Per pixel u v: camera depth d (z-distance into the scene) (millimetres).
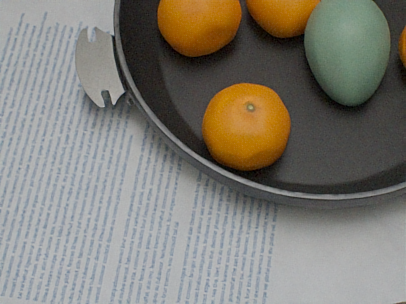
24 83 729
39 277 661
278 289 662
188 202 689
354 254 675
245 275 666
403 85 733
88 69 689
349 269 670
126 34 713
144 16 742
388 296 662
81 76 686
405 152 707
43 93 726
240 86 673
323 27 686
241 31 750
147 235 677
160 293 658
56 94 726
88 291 657
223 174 645
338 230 683
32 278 660
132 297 656
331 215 688
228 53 741
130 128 715
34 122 714
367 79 690
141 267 666
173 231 679
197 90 725
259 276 666
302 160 702
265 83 730
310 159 702
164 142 710
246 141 657
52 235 675
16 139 708
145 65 725
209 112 671
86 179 695
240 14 717
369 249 677
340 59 683
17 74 732
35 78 731
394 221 687
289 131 678
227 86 728
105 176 696
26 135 709
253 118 659
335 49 682
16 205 684
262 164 674
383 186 685
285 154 703
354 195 641
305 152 705
